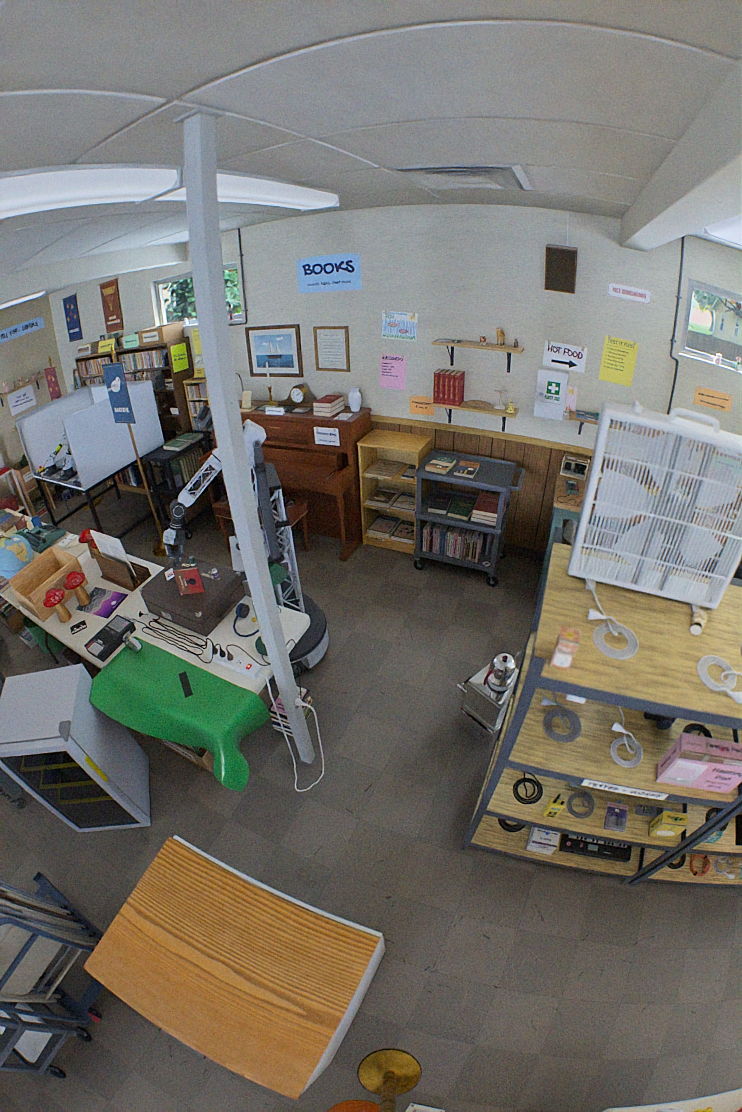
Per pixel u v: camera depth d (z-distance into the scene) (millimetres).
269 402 3717
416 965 1372
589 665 1016
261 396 3860
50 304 4176
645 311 2277
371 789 2133
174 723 1682
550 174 1321
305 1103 772
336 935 970
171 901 1006
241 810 2011
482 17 312
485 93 638
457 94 663
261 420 3555
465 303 2757
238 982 819
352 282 2949
